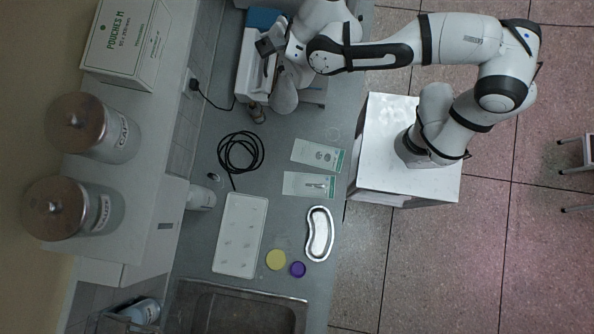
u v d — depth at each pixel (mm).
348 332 2238
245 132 1502
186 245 1460
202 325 1535
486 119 982
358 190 1632
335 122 1497
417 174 1496
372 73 2450
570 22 2428
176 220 1118
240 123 1517
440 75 2425
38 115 691
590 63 2386
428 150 1167
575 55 2398
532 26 843
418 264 2271
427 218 2305
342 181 1463
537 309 2205
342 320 2249
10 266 689
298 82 1116
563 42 2413
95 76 745
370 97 1549
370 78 2446
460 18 812
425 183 1489
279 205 1463
